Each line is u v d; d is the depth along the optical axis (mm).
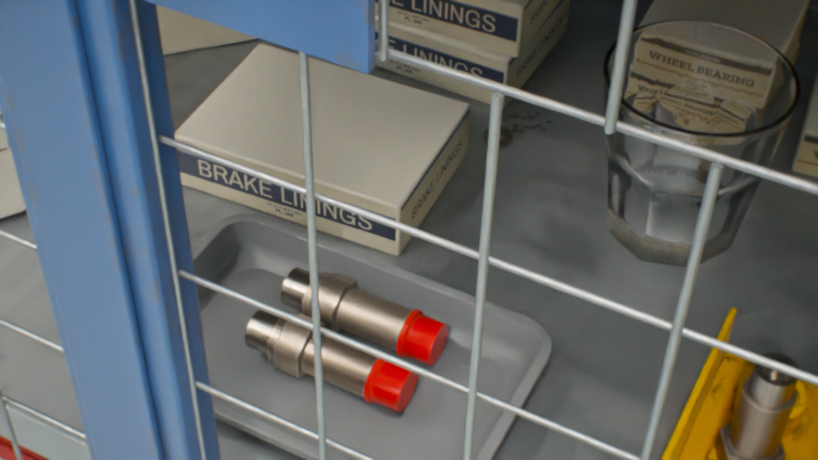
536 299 568
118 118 326
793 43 644
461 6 643
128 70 316
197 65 694
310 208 322
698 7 642
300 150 592
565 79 689
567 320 559
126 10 307
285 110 614
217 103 617
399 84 631
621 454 328
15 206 594
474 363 329
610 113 257
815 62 705
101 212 350
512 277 578
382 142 597
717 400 523
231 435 510
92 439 450
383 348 543
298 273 544
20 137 346
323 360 512
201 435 425
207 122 606
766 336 554
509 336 537
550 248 592
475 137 652
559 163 637
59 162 345
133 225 353
